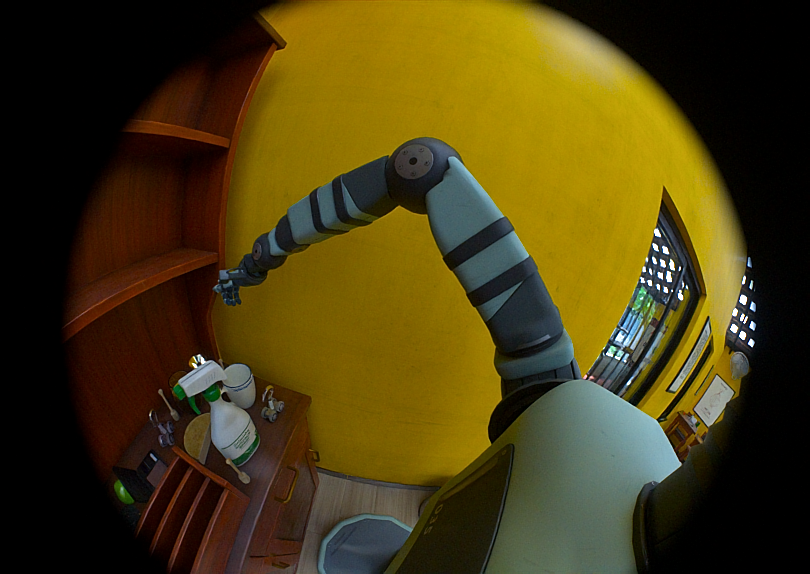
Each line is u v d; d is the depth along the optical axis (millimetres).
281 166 307
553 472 62
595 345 507
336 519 756
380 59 186
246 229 370
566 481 53
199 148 155
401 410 636
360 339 508
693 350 510
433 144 142
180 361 344
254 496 241
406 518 863
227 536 127
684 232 265
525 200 338
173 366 316
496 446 123
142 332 205
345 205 199
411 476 929
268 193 334
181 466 157
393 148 304
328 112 255
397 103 252
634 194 267
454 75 207
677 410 1096
